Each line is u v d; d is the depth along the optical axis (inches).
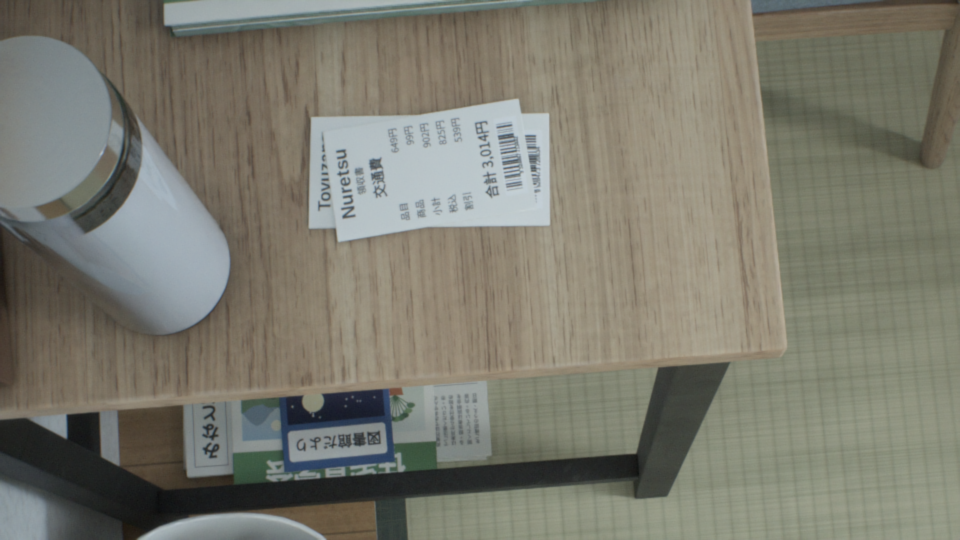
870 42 64.85
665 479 56.94
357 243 34.49
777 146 64.21
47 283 34.38
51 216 25.61
